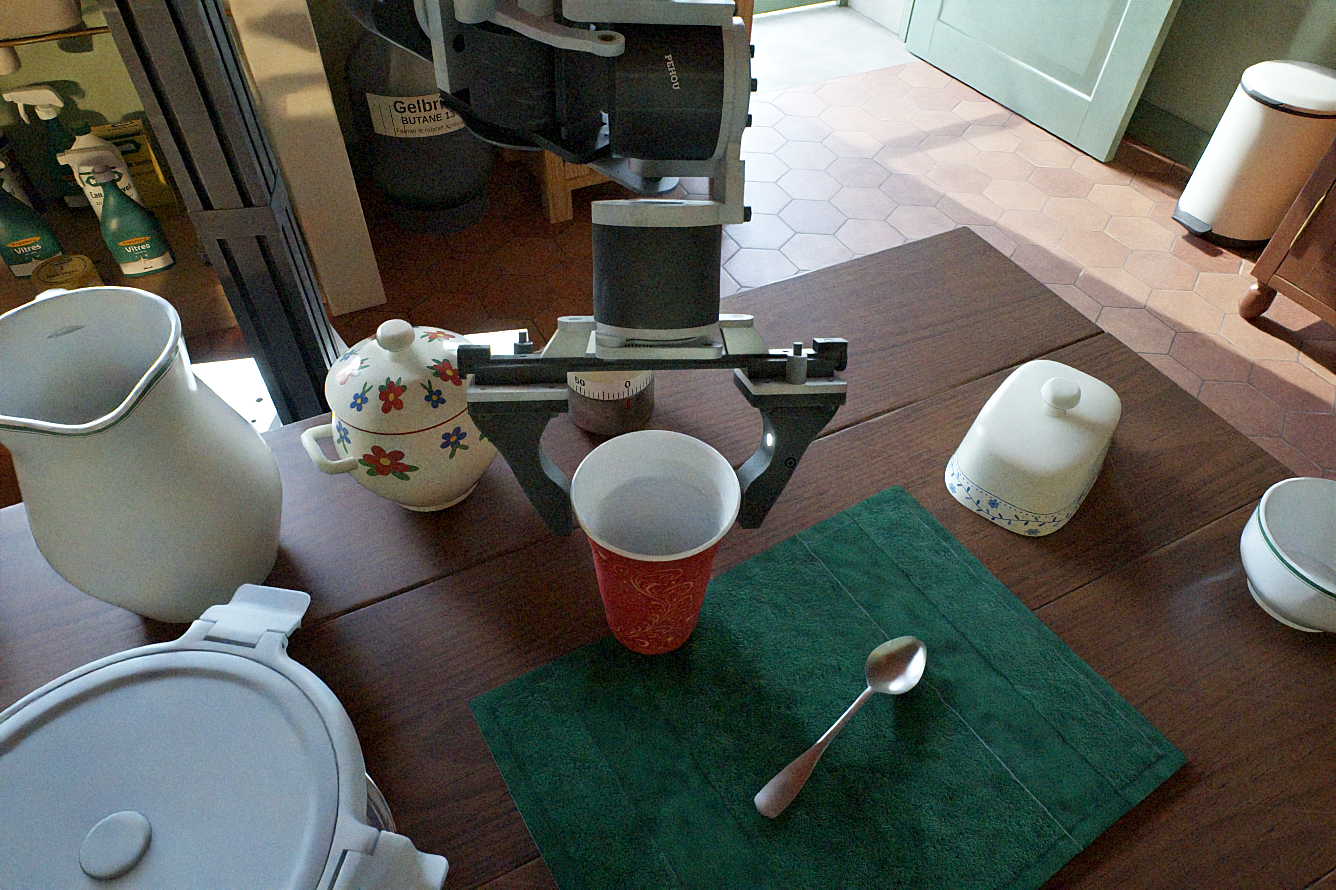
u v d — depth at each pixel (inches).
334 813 10.31
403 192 77.95
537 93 14.88
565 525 15.64
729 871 15.27
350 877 9.83
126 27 22.47
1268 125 75.98
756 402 14.75
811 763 16.42
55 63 70.90
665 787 16.27
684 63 12.68
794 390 14.76
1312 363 72.04
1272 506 19.75
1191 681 18.24
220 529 16.73
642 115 12.93
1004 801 16.24
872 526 20.72
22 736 10.92
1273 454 64.62
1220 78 89.06
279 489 18.41
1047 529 20.74
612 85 13.36
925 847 15.63
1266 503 18.88
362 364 18.60
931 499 21.56
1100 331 26.39
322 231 67.60
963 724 17.28
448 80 15.87
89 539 15.66
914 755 16.81
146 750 10.84
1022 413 20.91
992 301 27.29
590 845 15.52
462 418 18.86
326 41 79.03
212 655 11.71
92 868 9.83
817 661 18.18
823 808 16.07
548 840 15.56
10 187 68.37
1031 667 18.20
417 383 18.28
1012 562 20.27
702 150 13.66
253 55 57.20
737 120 13.23
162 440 15.46
